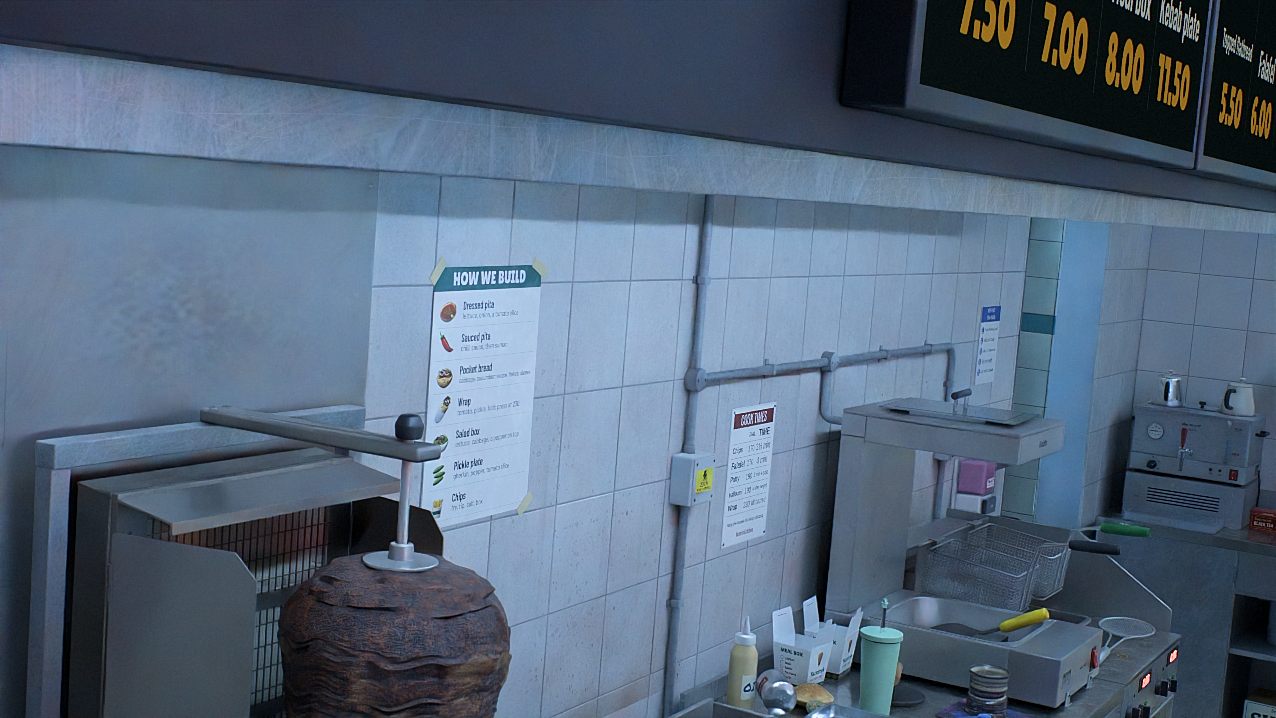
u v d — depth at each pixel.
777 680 3.392
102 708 1.980
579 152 1.074
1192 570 5.965
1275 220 3.287
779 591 3.865
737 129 1.130
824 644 3.672
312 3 0.755
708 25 1.077
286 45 0.744
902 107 1.243
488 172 0.990
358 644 1.886
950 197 1.678
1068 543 4.139
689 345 3.338
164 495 1.998
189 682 1.931
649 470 3.257
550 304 2.882
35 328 1.935
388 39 0.804
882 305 4.204
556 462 2.959
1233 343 6.410
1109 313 6.139
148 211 2.062
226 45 0.713
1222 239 6.411
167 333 2.114
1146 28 1.807
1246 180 2.402
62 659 2.029
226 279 2.193
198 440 2.100
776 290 3.658
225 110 0.799
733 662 3.423
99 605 1.973
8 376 1.910
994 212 1.802
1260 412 6.373
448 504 2.687
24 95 0.698
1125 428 6.564
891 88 1.244
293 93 0.838
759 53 1.144
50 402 1.967
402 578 1.945
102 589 1.970
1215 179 2.473
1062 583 4.519
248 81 0.810
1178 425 6.161
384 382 2.512
